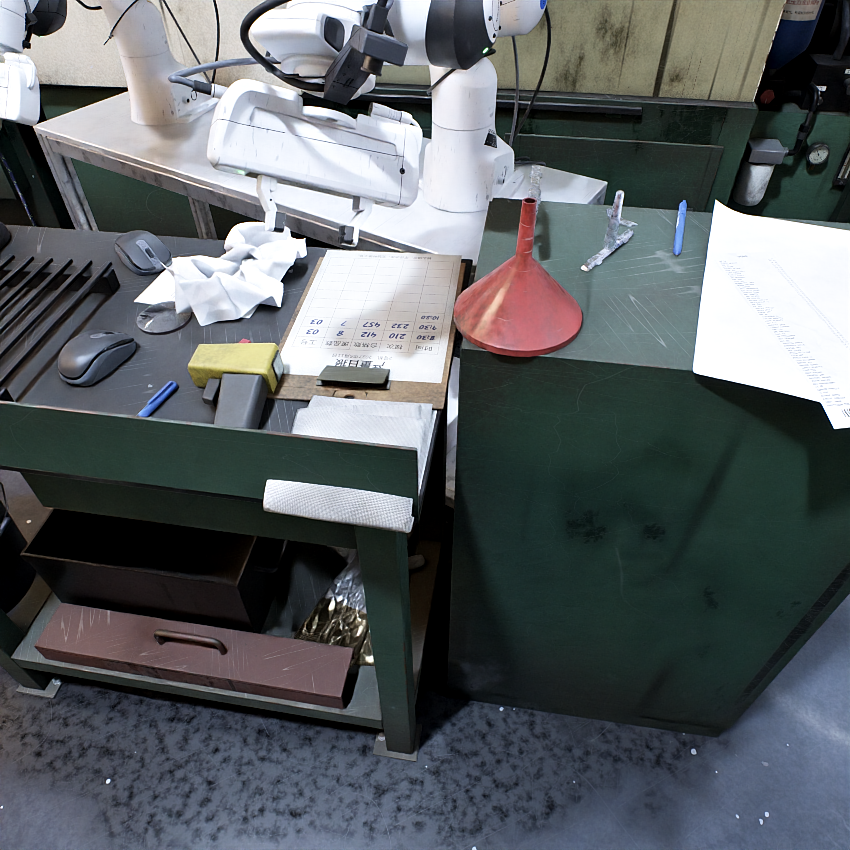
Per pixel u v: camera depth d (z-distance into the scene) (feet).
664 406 2.237
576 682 3.825
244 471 2.065
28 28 3.133
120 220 7.307
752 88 5.504
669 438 2.338
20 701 4.281
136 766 3.996
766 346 2.198
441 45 2.047
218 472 2.091
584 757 4.026
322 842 3.704
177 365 2.657
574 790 3.892
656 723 4.087
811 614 2.968
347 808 3.830
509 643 3.614
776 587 2.865
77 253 3.304
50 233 3.456
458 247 3.563
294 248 3.159
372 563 2.514
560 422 2.368
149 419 1.961
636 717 4.070
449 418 5.012
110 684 4.365
